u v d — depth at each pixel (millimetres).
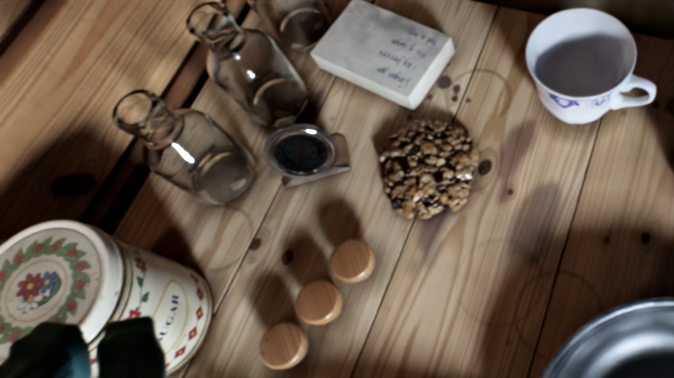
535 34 451
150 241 488
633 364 409
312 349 438
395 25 534
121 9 471
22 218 434
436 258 460
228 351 443
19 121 415
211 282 468
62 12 425
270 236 481
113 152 497
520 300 440
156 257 416
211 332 450
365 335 439
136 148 526
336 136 515
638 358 410
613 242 453
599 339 401
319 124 524
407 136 496
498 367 420
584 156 487
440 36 523
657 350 410
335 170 495
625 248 450
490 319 435
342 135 517
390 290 452
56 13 421
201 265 475
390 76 509
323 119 526
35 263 358
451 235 467
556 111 464
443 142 487
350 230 477
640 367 407
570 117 463
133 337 195
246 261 473
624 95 472
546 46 471
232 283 466
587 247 453
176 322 411
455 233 467
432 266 457
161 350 201
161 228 493
